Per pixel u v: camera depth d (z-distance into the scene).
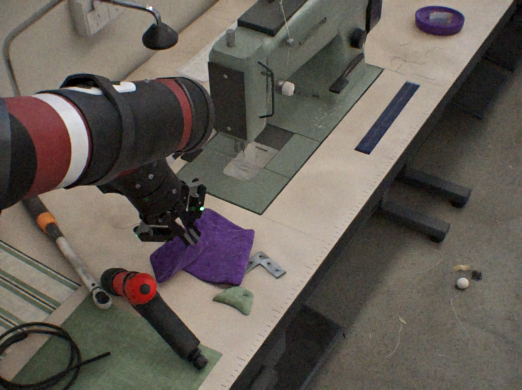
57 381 1.165
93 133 0.756
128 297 1.151
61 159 0.718
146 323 1.239
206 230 1.351
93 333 1.228
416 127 1.557
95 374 1.176
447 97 1.646
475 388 2.033
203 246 1.312
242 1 1.896
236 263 1.292
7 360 1.198
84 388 1.160
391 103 1.609
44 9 1.225
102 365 1.187
